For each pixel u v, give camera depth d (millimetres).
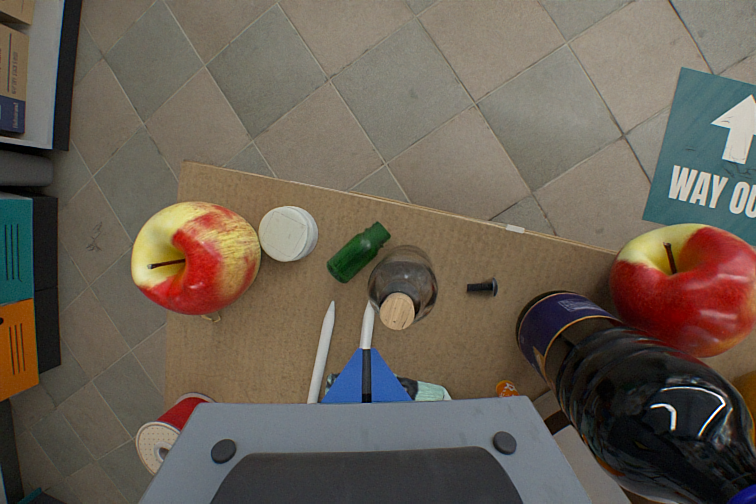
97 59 1020
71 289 1181
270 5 918
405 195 955
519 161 896
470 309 226
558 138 873
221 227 178
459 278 224
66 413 1295
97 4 990
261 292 246
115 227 1107
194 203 183
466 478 51
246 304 249
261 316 249
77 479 1358
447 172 928
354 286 235
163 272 178
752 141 797
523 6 830
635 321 165
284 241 217
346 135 949
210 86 981
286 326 247
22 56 923
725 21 761
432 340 233
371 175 958
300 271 239
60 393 1281
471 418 84
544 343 169
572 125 862
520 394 231
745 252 135
